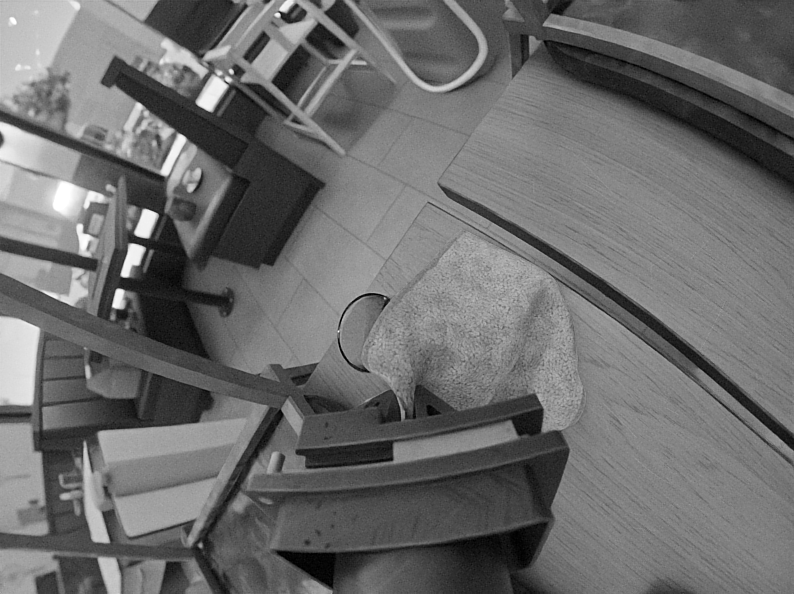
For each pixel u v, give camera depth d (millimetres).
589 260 192
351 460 100
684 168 160
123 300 1582
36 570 1481
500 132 239
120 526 425
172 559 289
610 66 169
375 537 67
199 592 1652
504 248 231
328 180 1441
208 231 1142
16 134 812
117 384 1180
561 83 216
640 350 171
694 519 124
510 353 173
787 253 115
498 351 170
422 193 1164
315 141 1560
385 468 84
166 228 1884
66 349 1273
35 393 935
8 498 1455
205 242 1159
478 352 166
